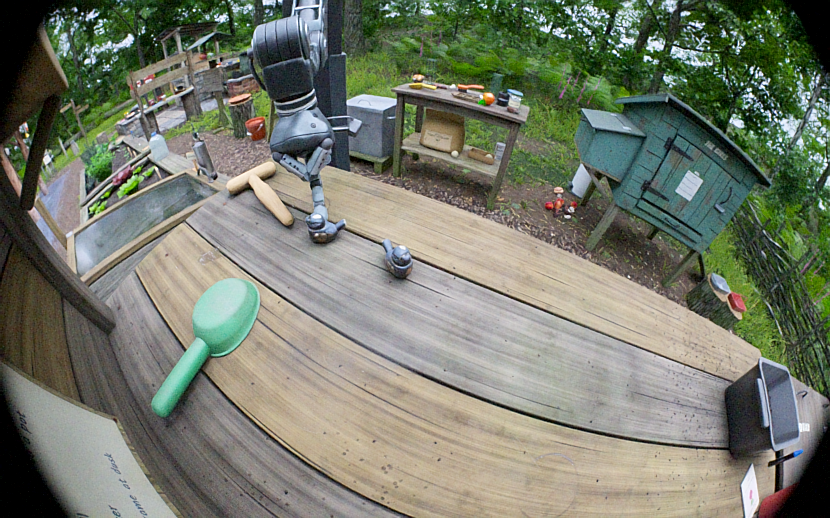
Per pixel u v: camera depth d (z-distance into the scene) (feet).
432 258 1.239
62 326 0.278
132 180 2.802
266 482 0.509
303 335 0.905
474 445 0.692
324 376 0.810
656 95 2.825
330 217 1.368
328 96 2.652
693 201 3.364
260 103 11.762
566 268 1.281
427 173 7.097
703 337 0.972
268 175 1.566
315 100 0.979
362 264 1.174
